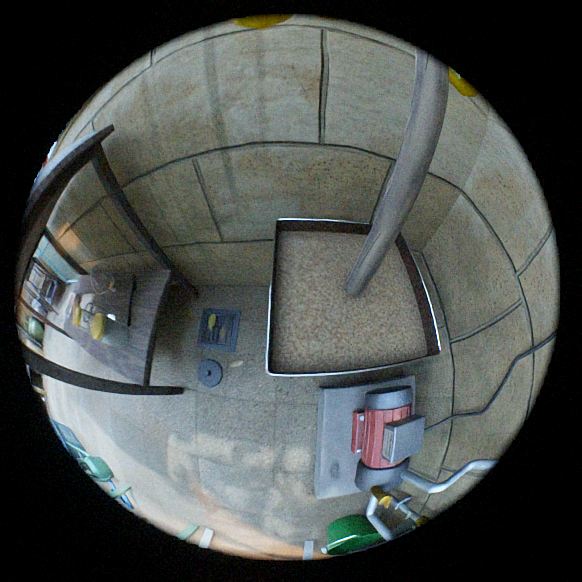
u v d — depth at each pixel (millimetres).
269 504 259
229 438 429
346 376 545
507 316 127
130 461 234
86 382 125
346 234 422
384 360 270
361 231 417
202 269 627
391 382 427
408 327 296
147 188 290
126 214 272
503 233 129
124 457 232
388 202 153
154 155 219
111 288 422
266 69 104
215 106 162
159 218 387
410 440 189
